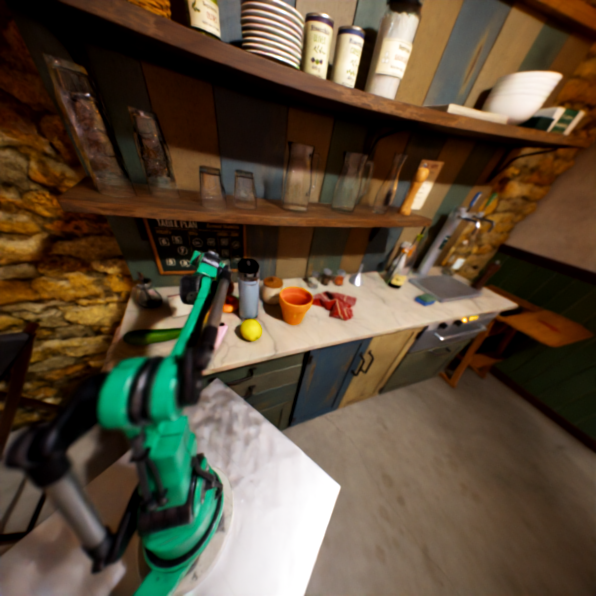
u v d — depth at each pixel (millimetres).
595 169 1560
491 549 1203
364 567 1070
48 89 608
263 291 981
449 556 1151
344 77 680
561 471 1564
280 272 1178
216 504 383
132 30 447
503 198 1596
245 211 725
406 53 686
